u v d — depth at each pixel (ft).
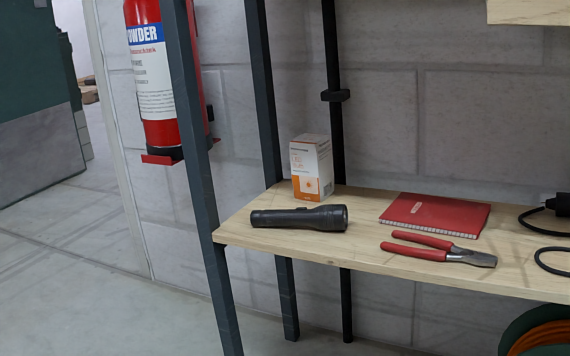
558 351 2.159
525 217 2.459
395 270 2.170
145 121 3.250
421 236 2.318
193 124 2.435
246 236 2.591
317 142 2.789
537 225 2.362
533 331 2.491
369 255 2.286
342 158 3.141
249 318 4.156
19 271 5.217
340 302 3.741
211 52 3.437
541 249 2.106
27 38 7.141
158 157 3.255
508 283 1.933
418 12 2.636
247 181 3.728
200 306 4.382
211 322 4.141
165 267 4.670
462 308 3.225
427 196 2.773
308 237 2.517
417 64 2.769
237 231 2.656
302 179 2.906
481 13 2.468
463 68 2.645
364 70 2.935
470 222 2.419
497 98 2.602
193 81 2.397
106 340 3.973
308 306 3.925
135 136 4.162
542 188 2.667
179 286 4.681
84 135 9.042
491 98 2.619
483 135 2.722
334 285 3.703
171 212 4.306
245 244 2.568
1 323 4.249
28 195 7.525
